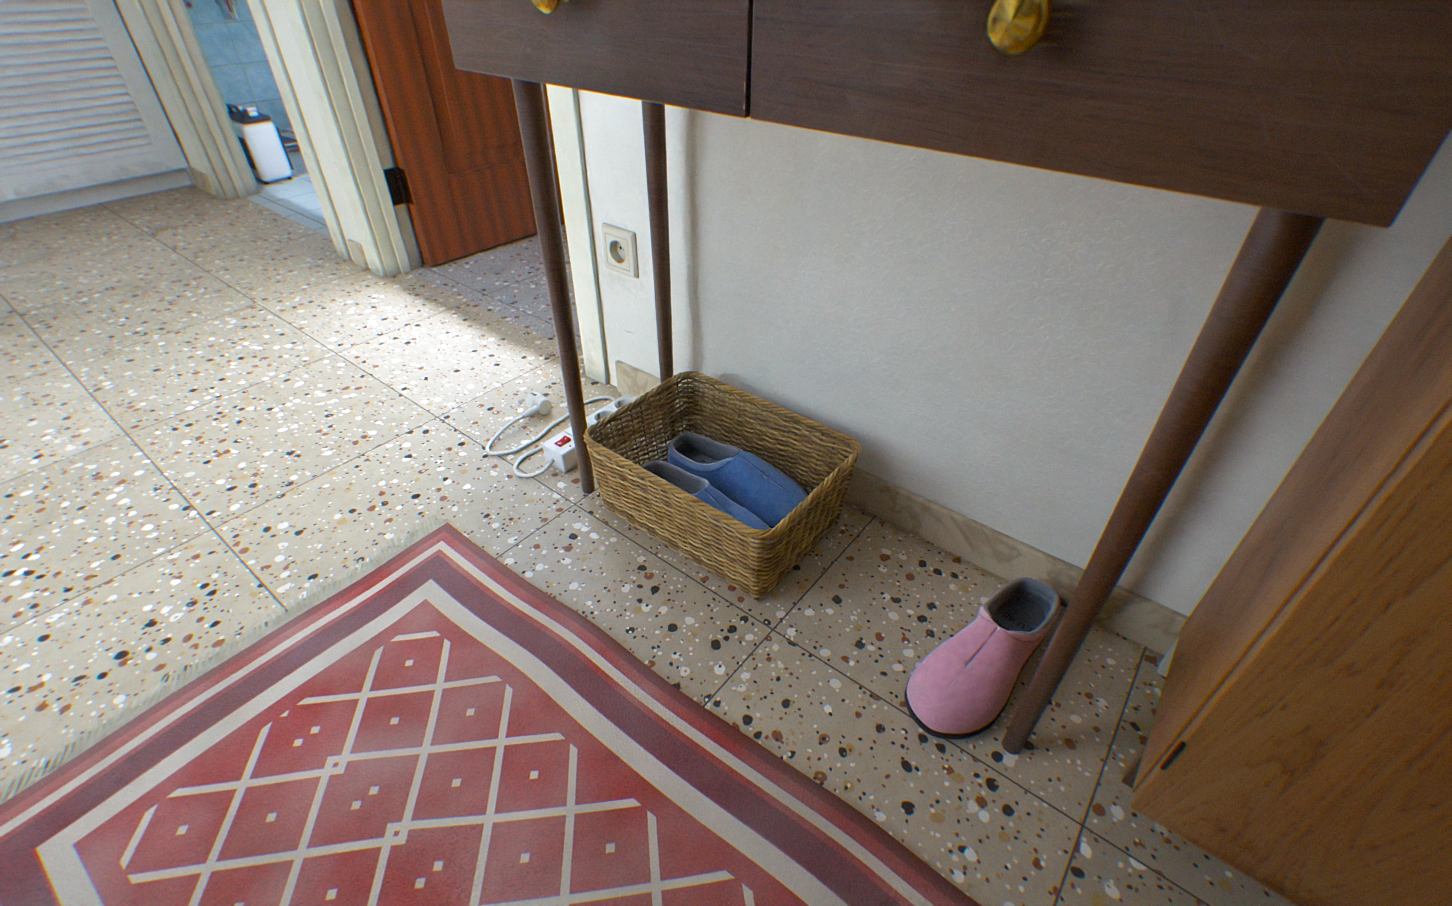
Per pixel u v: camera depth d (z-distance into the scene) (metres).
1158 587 0.838
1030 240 0.738
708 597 0.941
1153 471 0.505
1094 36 0.365
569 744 0.761
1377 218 0.329
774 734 0.779
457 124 1.762
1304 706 0.498
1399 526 0.408
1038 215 0.721
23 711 0.800
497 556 1.002
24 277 1.816
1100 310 0.727
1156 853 0.679
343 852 0.672
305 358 1.471
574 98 1.059
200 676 0.826
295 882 0.651
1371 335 0.596
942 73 0.421
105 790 0.717
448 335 1.559
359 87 1.587
